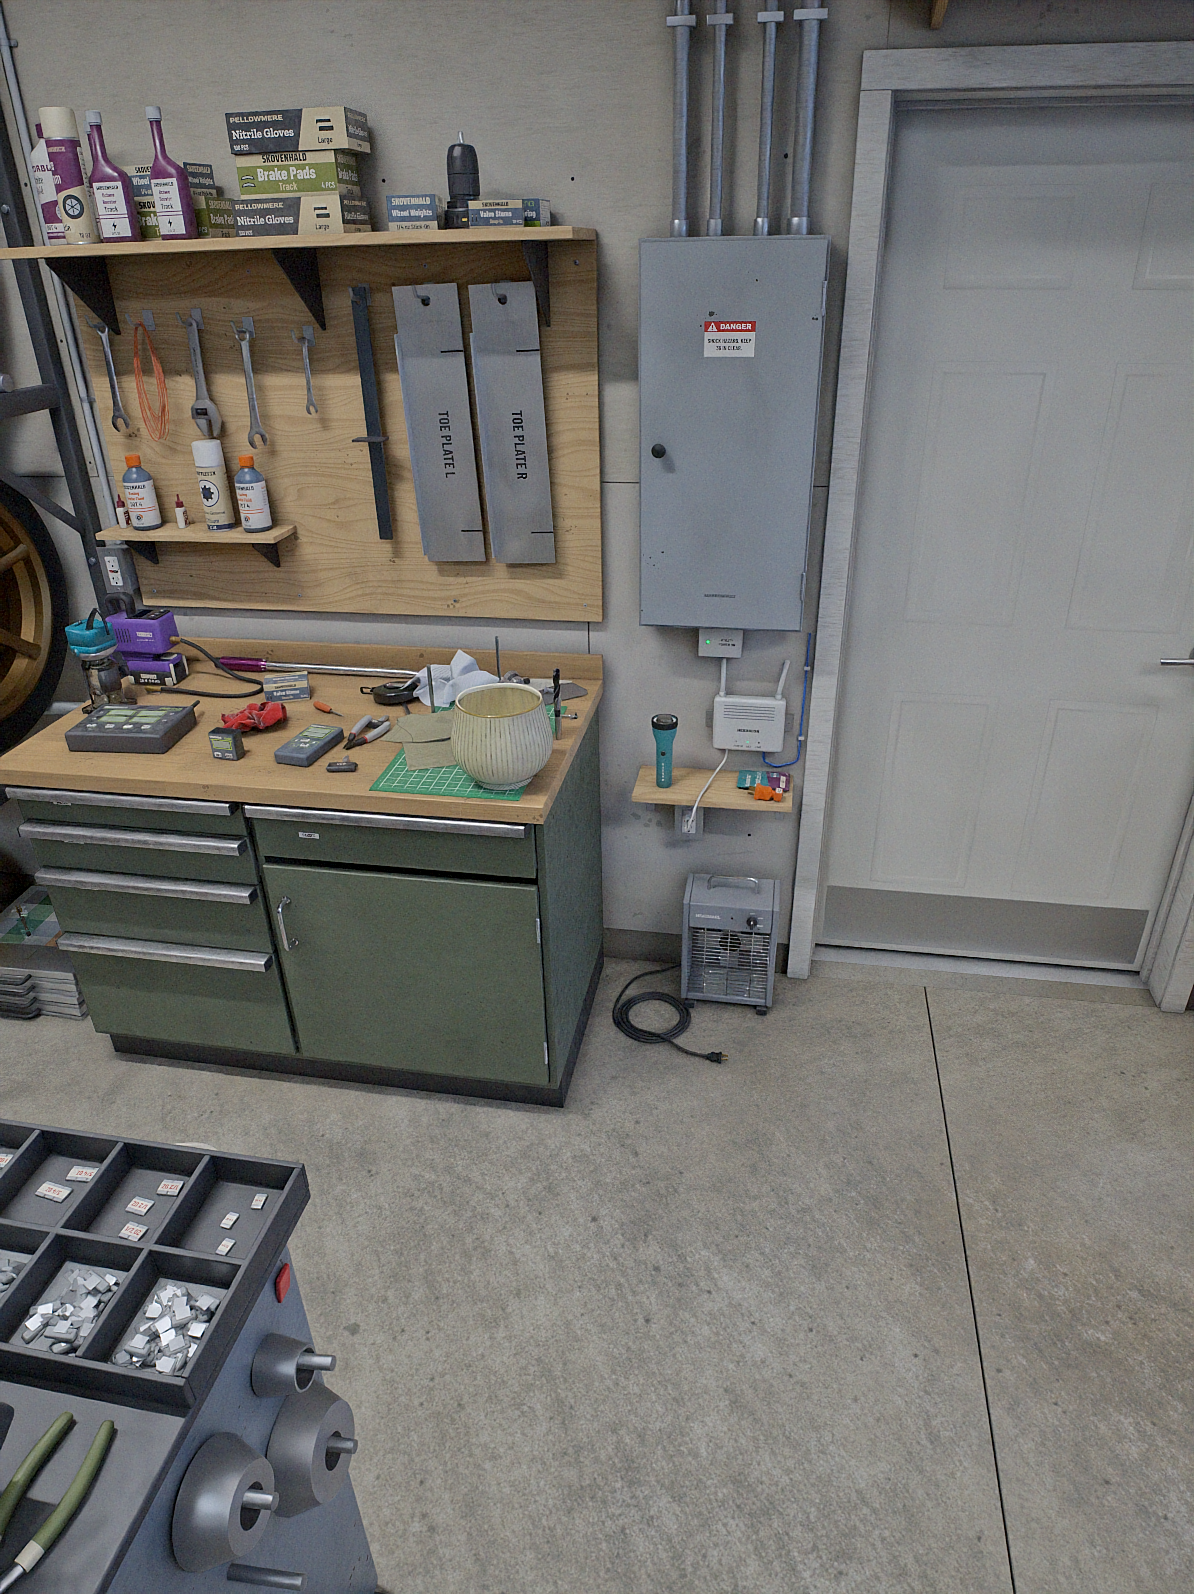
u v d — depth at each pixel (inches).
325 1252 80.10
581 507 88.96
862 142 72.56
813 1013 104.29
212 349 87.94
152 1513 34.56
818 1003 105.66
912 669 96.88
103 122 81.35
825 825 104.84
